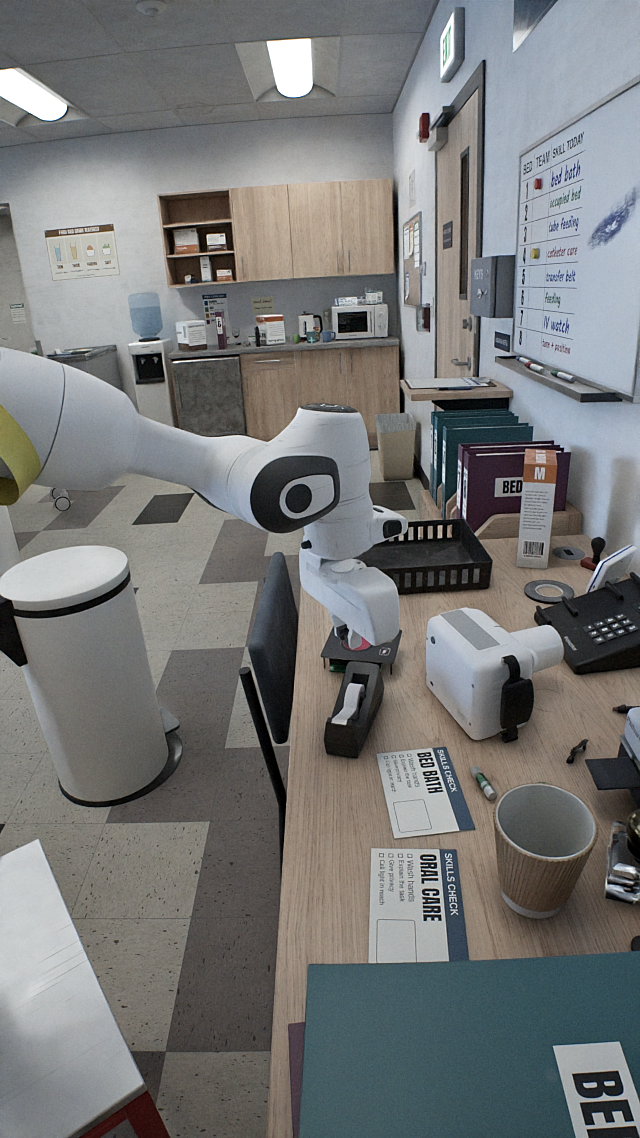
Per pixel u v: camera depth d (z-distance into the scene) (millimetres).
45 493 4684
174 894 1480
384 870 680
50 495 4466
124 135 4704
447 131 2739
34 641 1519
